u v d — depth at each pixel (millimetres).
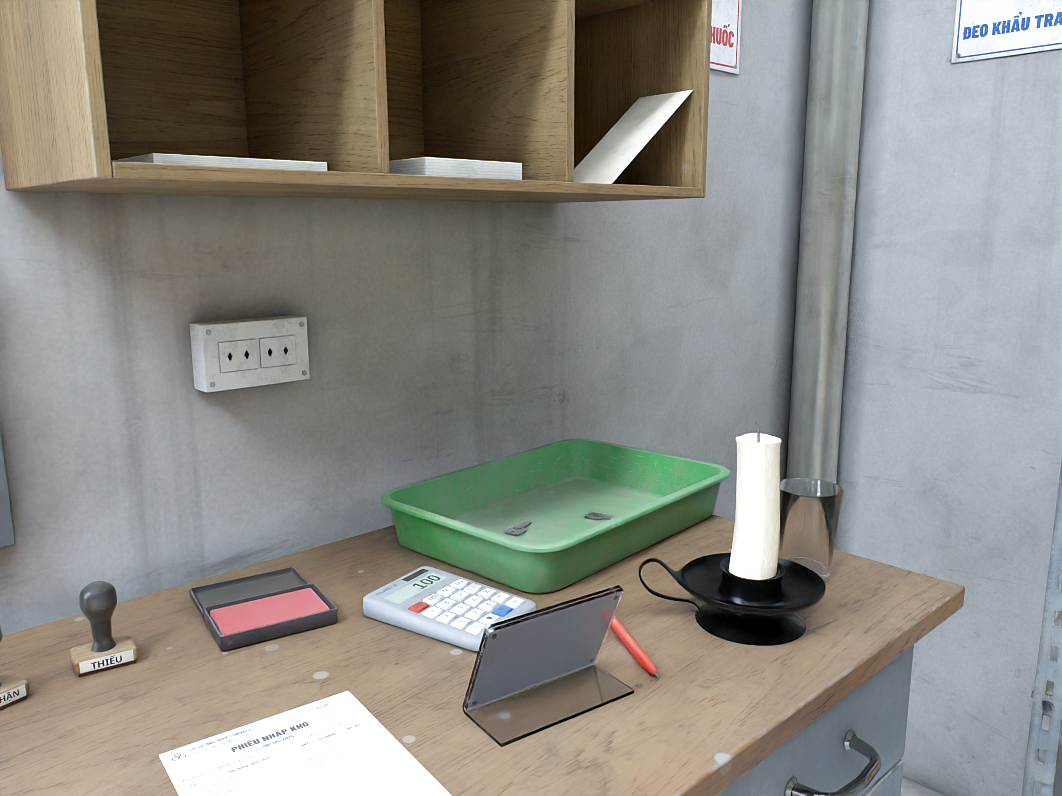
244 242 949
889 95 1627
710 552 1003
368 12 734
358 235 1046
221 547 981
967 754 1689
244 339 929
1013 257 1509
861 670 752
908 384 1676
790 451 1773
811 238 1666
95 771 603
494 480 1169
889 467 1727
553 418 1325
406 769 603
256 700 693
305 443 1036
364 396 1084
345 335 1053
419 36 1058
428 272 1125
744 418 1696
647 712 673
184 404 929
